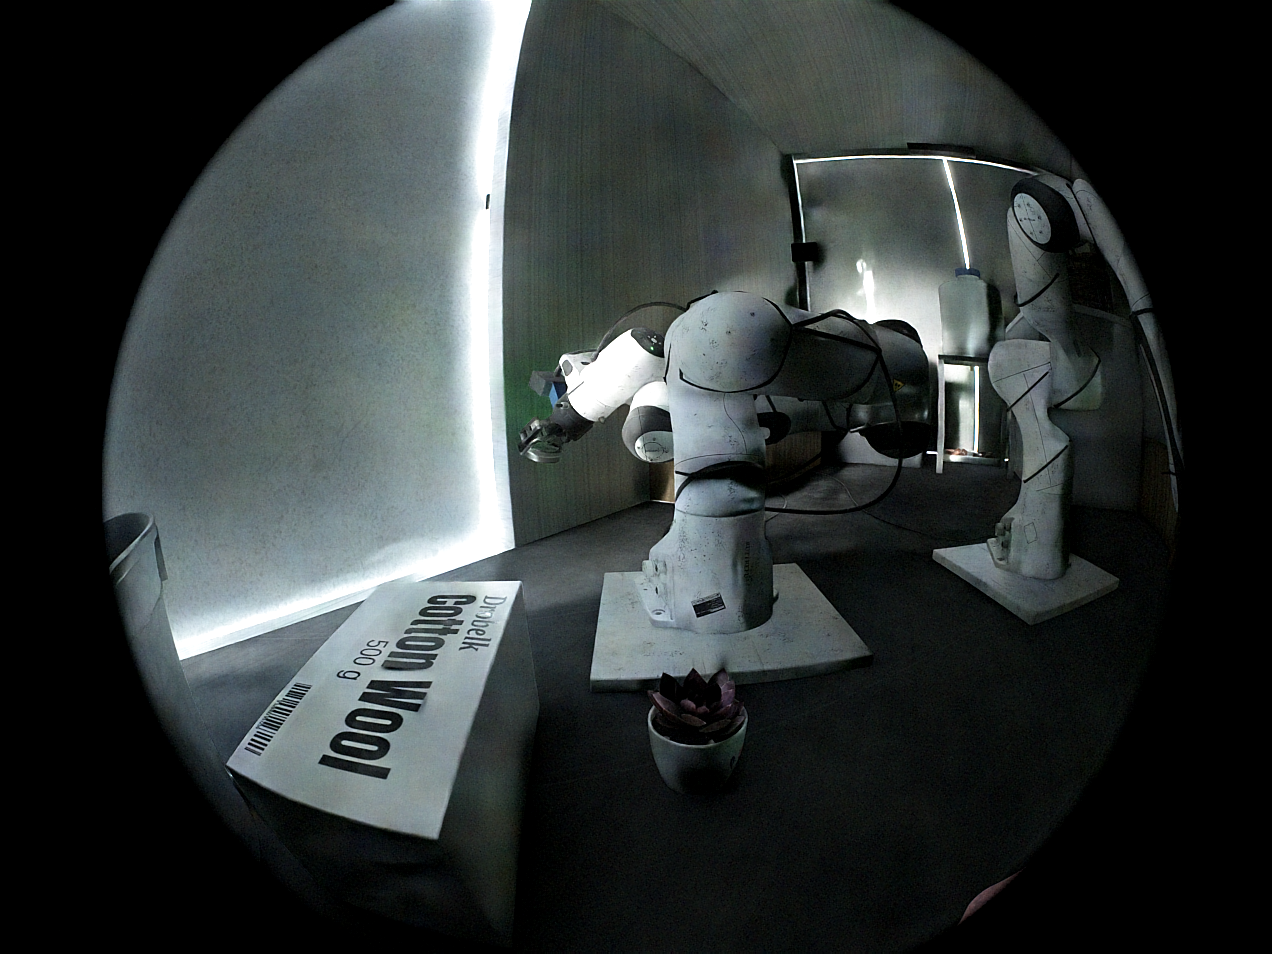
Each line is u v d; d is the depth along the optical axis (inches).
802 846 10.43
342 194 24.32
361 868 5.91
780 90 59.07
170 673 6.15
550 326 39.67
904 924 5.92
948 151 63.28
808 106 63.24
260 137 15.66
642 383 31.56
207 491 19.92
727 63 52.20
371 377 29.58
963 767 11.79
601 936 7.64
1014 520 25.68
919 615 23.67
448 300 33.92
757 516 22.78
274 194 19.60
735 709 12.96
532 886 9.33
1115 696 10.30
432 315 32.97
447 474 35.84
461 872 6.15
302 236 22.76
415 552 33.84
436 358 33.86
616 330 46.82
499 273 34.84
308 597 26.46
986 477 59.80
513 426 37.62
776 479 31.73
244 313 20.58
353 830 5.64
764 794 12.95
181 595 17.74
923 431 25.37
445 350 34.42
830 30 36.76
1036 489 23.87
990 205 64.29
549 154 36.30
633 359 29.88
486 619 14.10
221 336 19.43
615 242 45.23
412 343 31.94
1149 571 19.42
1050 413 42.13
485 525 39.31
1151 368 9.59
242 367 21.27
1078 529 33.20
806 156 83.85
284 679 17.46
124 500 13.11
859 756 13.98
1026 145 45.39
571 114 37.34
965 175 65.33
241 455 22.00
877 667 19.45
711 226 61.02
